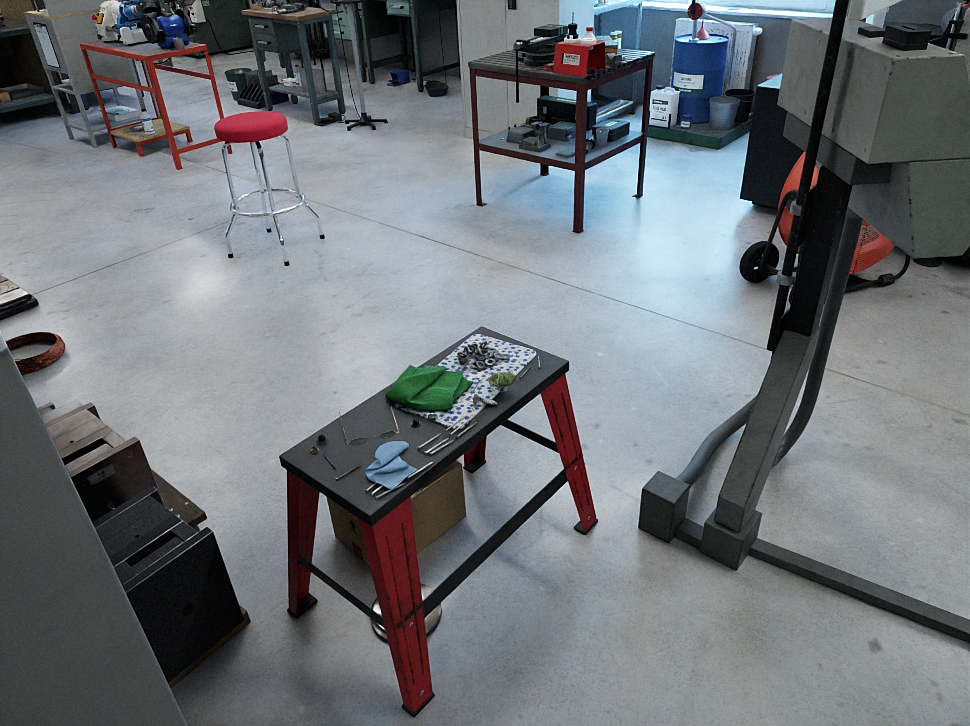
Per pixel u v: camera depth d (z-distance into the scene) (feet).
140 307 11.921
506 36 16.938
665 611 6.612
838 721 5.700
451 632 6.514
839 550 7.124
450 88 23.865
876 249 11.146
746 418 8.505
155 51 16.912
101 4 17.977
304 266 12.982
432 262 12.915
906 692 5.877
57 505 2.513
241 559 7.324
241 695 6.081
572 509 7.726
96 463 6.400
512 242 13.498
